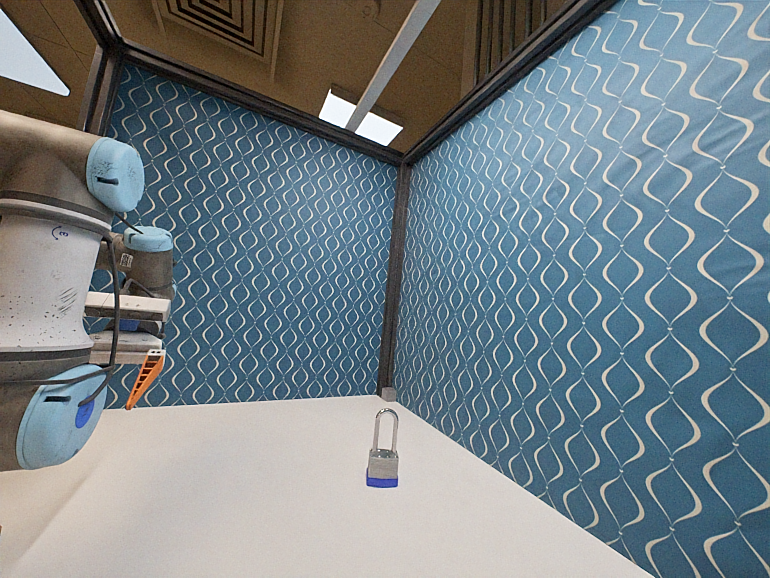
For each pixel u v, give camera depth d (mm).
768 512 255
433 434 658
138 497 364
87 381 253
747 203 294
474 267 652
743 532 266
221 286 736
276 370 789
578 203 456
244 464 463
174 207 696
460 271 693
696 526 294
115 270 302
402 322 913
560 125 503
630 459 352
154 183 679
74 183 247
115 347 298
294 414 696
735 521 272
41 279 233
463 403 623
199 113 733
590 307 419
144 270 433
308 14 1395
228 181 757
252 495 391
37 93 2167
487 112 684
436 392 712
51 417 217
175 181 700
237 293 753
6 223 228
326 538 330
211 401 710
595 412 394
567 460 417
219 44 1608
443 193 805
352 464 496
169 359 674
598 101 448
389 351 932
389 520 369
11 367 211
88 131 603
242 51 1634
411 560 311
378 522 364
